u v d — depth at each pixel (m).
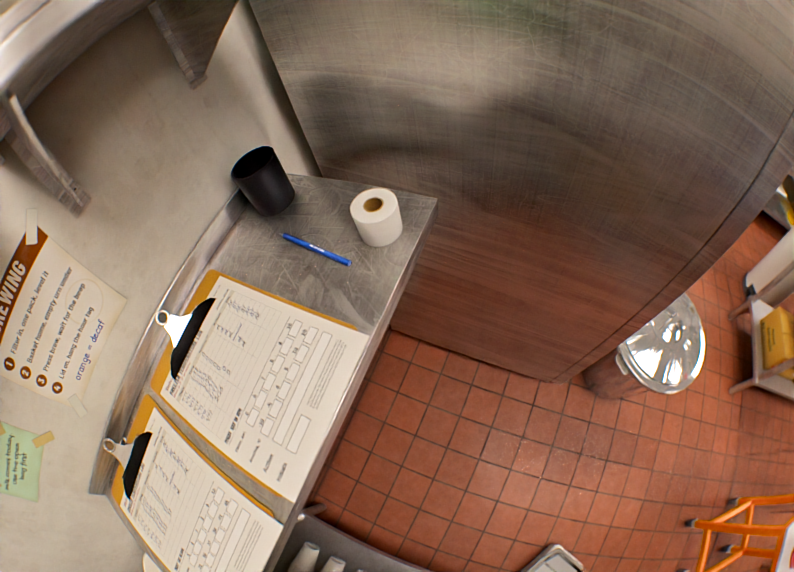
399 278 0.396
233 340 0.387
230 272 0.452
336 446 1.301
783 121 0.091
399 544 1.047
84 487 0.251
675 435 0.989
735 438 0.829
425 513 1.104
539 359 0.992
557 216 0.449
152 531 0.259
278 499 0.287
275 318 0.392
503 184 0.448
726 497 0.689
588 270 0.516
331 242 0.442
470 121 0.374
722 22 0.079
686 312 0.787
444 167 0.472
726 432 0.873
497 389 1.312
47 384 0.211
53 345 0.223
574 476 1.053
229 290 0.429
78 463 0.249
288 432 0.320
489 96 0.327
